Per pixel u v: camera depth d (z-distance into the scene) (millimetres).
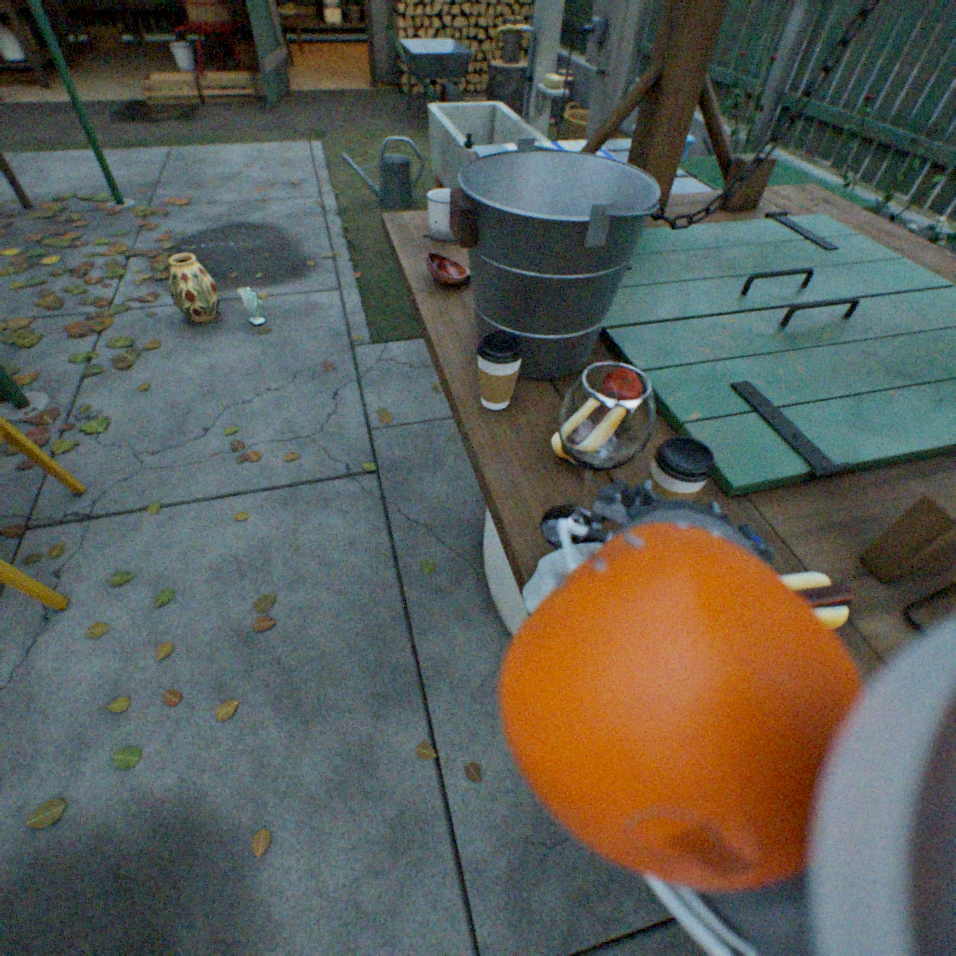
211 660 1365
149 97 5247
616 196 791
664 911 1043
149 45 7388
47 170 3830
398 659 1381
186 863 1073
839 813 96
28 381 2134
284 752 1220
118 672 1337
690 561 185
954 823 70
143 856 1079
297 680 1336
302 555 1597
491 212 653
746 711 147
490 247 692
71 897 1031
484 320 804
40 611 1446
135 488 1761
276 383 2175
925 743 86
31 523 1650
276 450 1905
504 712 190
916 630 560
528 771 179
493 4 5491
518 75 4929
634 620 168
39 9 2711
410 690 1327
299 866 1075
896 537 571
